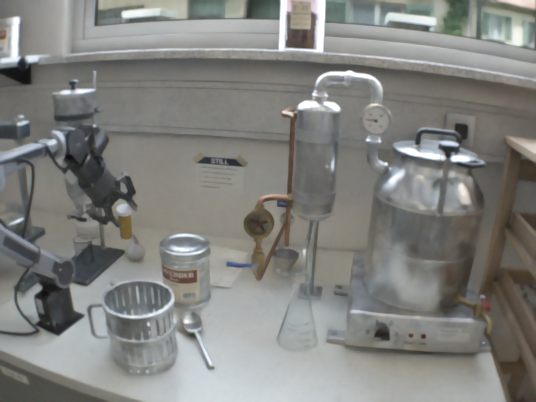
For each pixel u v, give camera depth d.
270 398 0.709
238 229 1.375
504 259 1.247
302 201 0.879
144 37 1.296
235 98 1.213
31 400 0.772
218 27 1.254
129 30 1.301
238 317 0.950
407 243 0.796
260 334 0.893
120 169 1.392
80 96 0.940
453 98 1.146
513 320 0.898
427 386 0.735
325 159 0.850
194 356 0.808
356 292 0.890
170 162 1.352
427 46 1.160
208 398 0.699
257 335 0.889
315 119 0.826
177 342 0.809
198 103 1.236
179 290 0.954
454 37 1.164
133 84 1.253
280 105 1.197
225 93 1.214
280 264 1.133
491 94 1.120
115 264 1.145
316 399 0.710
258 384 0.743
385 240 0.832
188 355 0.809
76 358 0.754
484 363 0.787
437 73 1.026
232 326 0.916
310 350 0.847
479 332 0.785
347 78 0.820
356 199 1.281
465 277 0.827
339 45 1.206
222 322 0.928
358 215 1.293
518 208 1.195
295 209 0.900
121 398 0.682
